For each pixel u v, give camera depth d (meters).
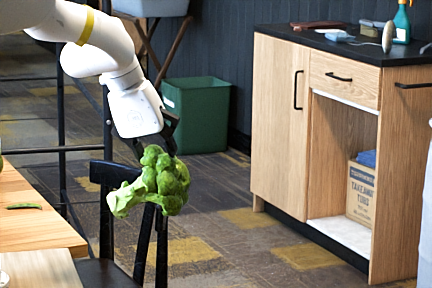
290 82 4.197
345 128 4.182
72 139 5.972
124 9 6.053
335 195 4.242
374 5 4.390
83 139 5.977
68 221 4.302
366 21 4.153
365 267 3.924
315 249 4.194
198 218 4.569
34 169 5.319
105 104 2.984
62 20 1.709
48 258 1.947
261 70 4.427
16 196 2.425
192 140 5.644
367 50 3.768
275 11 5.226
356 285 3.812
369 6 4.427
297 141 4.191
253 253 4.137
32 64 8.516
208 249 4.175
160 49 6.749
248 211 4.681
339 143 4.187
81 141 5.928
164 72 6.024
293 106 4.114
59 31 1.713
